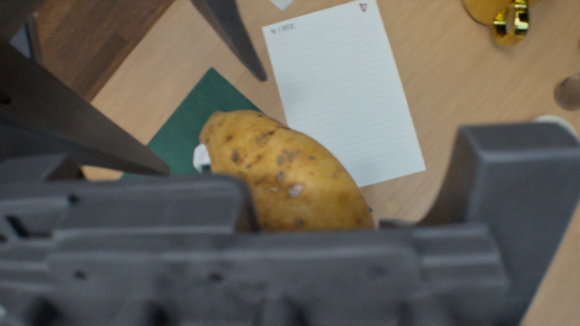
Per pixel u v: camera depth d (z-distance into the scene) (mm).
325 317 50
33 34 465
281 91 435
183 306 51
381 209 421
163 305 51
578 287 393
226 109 444
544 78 404
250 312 51
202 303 50
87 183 59
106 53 1435
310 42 433
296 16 438
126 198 57
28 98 102
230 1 106
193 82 450
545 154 53
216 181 55
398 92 420
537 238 64
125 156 127
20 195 59
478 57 414
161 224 51
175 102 452
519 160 54
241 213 53
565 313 394
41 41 1473
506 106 409
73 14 1459
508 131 59
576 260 394
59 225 54
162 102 454
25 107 97
